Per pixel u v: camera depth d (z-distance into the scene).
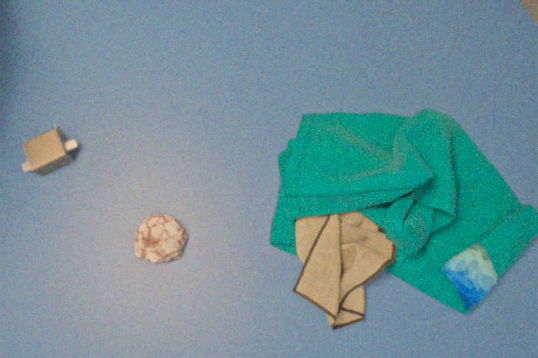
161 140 0.564
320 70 0.589
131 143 0.563
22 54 0.596
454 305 0.507
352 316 0.507
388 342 0.502
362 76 0.586
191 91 0.581
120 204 0.543
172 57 0.593
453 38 0.601
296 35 0.602
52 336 0.503
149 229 0.512
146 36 0.601
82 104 0.576
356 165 0.518
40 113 0.573
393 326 0.507
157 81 0.584
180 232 0.517
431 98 0.578
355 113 0.570
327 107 0.575
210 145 0.562
